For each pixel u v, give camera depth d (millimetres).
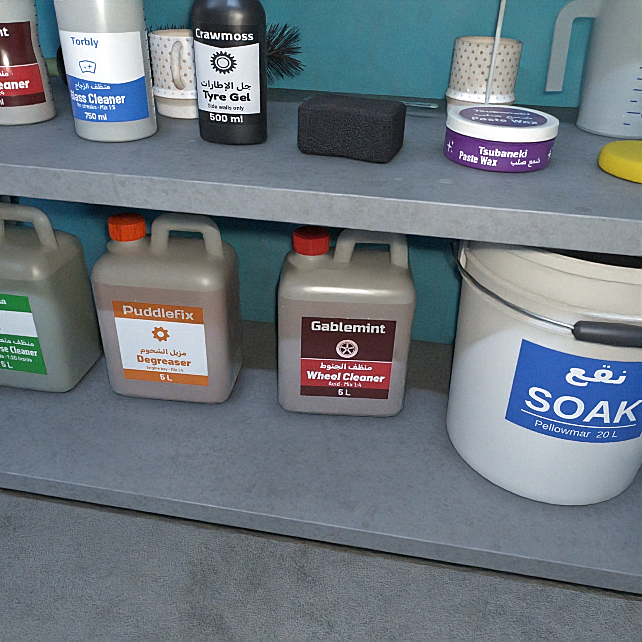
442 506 771
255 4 582
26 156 588
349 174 571
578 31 827
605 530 746
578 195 540
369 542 744
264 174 563
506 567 724
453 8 839
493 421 761
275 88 916
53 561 823
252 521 762
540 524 751
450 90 777
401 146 635
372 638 744
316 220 541
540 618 773
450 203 513
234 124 630
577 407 687
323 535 752
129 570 814
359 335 832
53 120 711
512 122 590
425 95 903
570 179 578
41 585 791
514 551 716
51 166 564
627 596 804
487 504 776
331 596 791
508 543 725
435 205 515
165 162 585
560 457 733
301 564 831
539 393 697
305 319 821
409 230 531
